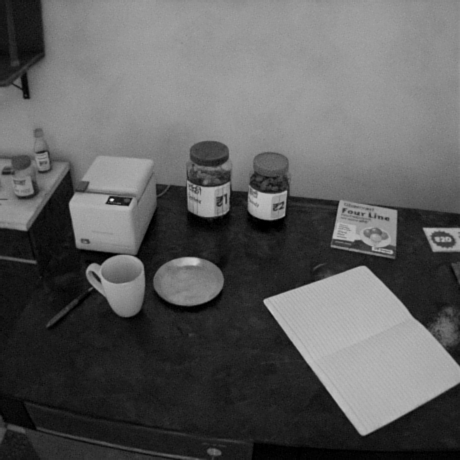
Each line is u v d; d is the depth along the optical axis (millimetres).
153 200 1257
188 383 893
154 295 1063
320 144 1601
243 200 1342
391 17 1334
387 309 1036
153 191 1247
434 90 1443
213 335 985
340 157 1619
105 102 1596
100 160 1210
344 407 849
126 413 835
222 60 1476
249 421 835
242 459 852
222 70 1494
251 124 1589
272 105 1543
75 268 1116
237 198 1348
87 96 1589
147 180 1180
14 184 1519
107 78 1546
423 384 887
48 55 1513
